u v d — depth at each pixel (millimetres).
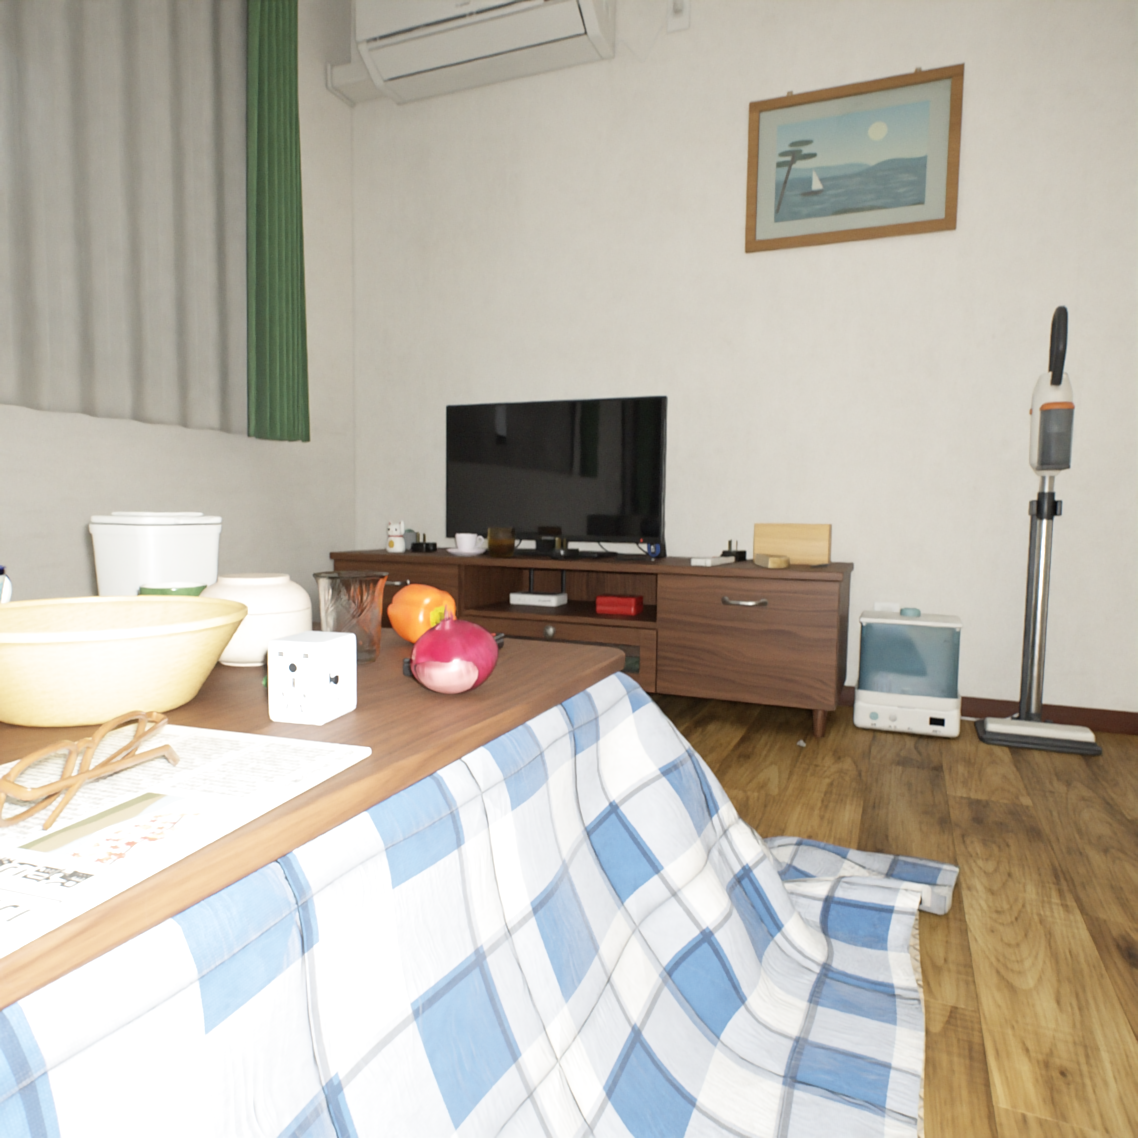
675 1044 734
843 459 2286
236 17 2354
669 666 2083
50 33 1795
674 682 2080
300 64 2603
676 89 2397
